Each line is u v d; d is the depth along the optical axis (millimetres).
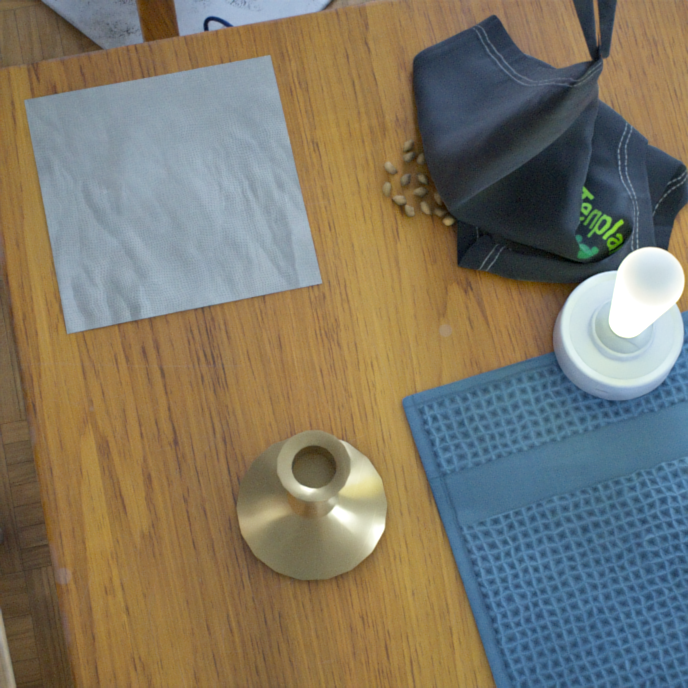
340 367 1177
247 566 1139
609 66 1242
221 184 1210
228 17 2068
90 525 1144
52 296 1186
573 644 1127
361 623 1130
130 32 2060
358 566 1140
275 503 1130
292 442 1039
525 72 1201
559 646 1127
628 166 1208
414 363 1179
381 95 1232
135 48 1237
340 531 1127
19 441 1935
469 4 1253
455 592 1137
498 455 1160
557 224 1176
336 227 1204
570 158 1201
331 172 1215
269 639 1126
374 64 1238
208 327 1182
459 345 1183
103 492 1150
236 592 1134
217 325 1183
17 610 1885
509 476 1156
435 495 1152
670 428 1168
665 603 1136
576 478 1157
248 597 1133
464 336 1185
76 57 1235
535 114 1092
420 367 1178
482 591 1135
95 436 1160
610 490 1155
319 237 1202
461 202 1184
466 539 1144
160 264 1193
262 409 1168
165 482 1153
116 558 1138
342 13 1248
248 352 1178
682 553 1145
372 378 1175
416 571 1140
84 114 1222
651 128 1229
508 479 1156
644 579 1140
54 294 1186
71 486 1150
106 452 1157
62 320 1181
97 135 1218
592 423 1167
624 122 1218
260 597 1133
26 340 1177
